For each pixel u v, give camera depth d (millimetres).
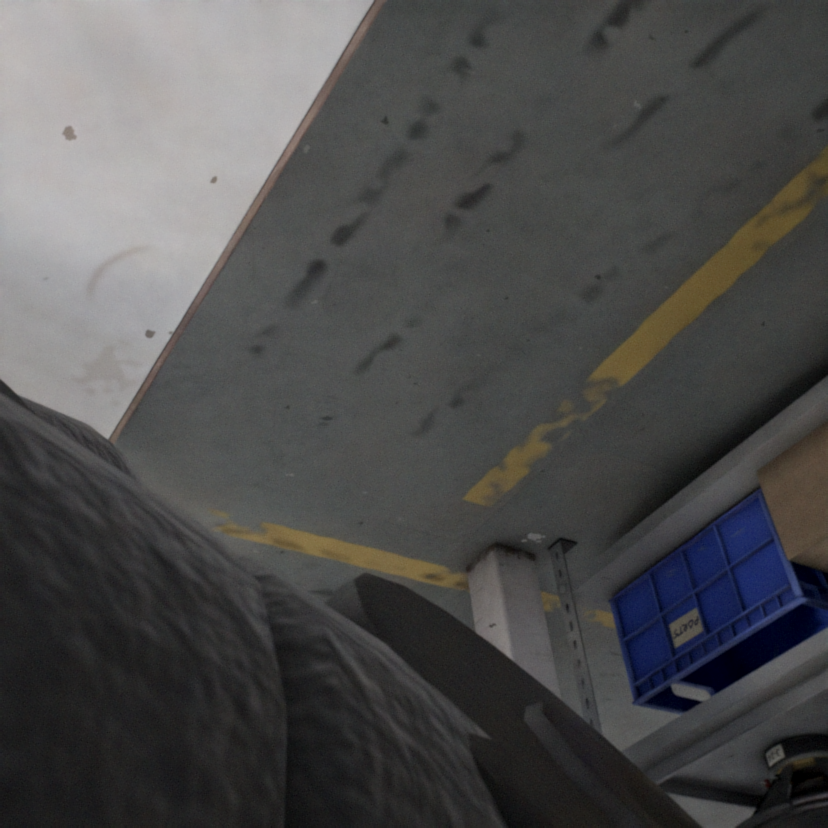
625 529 2110
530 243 1518
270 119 393
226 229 430
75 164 401
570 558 2176
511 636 1986
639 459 1936
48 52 366
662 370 1754
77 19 358
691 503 1842
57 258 434
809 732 1730
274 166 409
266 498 1930
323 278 1536
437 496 1971
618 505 2044
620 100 1350
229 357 1643
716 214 1508
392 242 1495
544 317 1635
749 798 1908
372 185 1417
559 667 2546
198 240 433
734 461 1774
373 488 1935
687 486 1852
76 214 418
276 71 378
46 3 353
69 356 477
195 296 456
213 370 1662
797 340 1726
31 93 377
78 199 413
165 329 469
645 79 1330
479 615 2084
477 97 1328
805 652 1552
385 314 1601
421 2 1227
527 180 1433
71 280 444
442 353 1677
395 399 1752
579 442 1883
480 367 1710
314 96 387
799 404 1689
